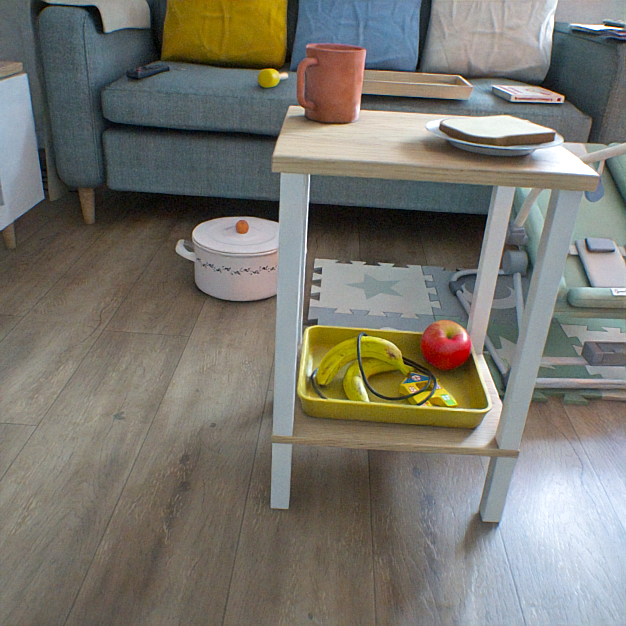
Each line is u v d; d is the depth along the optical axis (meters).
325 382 1.024
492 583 0.889
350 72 0.872
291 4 2.164
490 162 0.756
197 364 1.337
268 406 1.222
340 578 0.883
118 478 1.031
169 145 1.839
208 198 2.291
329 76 0.870
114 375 1.286
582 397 1.286
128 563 0.887
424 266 1.827
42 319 1.468
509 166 0.744
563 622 0.841
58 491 0.999
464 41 2.017
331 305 1.583
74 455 1.073
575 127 1.725
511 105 1.742
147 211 2.139
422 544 0.944
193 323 1.488
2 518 0.946
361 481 1.054
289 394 0.893
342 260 1.860
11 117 1.613
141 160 1.862
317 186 1.872
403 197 1.875
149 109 1.756
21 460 1.056
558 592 0.882
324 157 0.736
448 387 1.050
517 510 1.015
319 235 2.027
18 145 1.659
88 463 1.058
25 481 1.014
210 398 1.234
